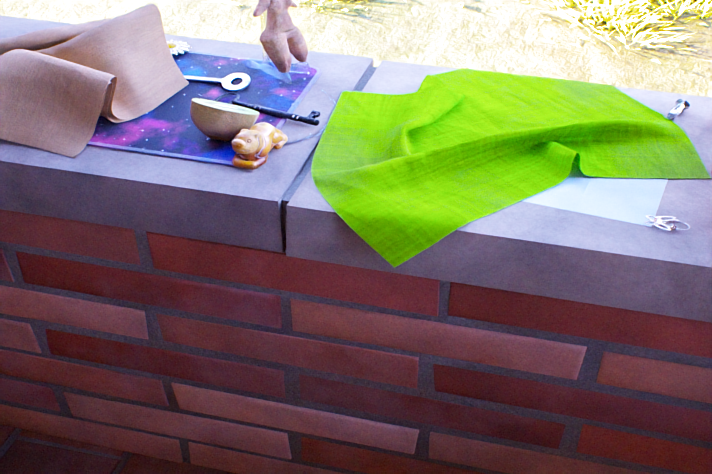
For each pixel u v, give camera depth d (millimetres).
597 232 782
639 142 892
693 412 909
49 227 951
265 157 856
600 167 858
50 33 916
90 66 907
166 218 870
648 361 874
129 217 881
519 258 794
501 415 986
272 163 864
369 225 803
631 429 952
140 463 1218
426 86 964
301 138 899
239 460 1179
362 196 817
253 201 829
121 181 852
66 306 1037
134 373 1104
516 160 867
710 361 857
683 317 794
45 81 865
